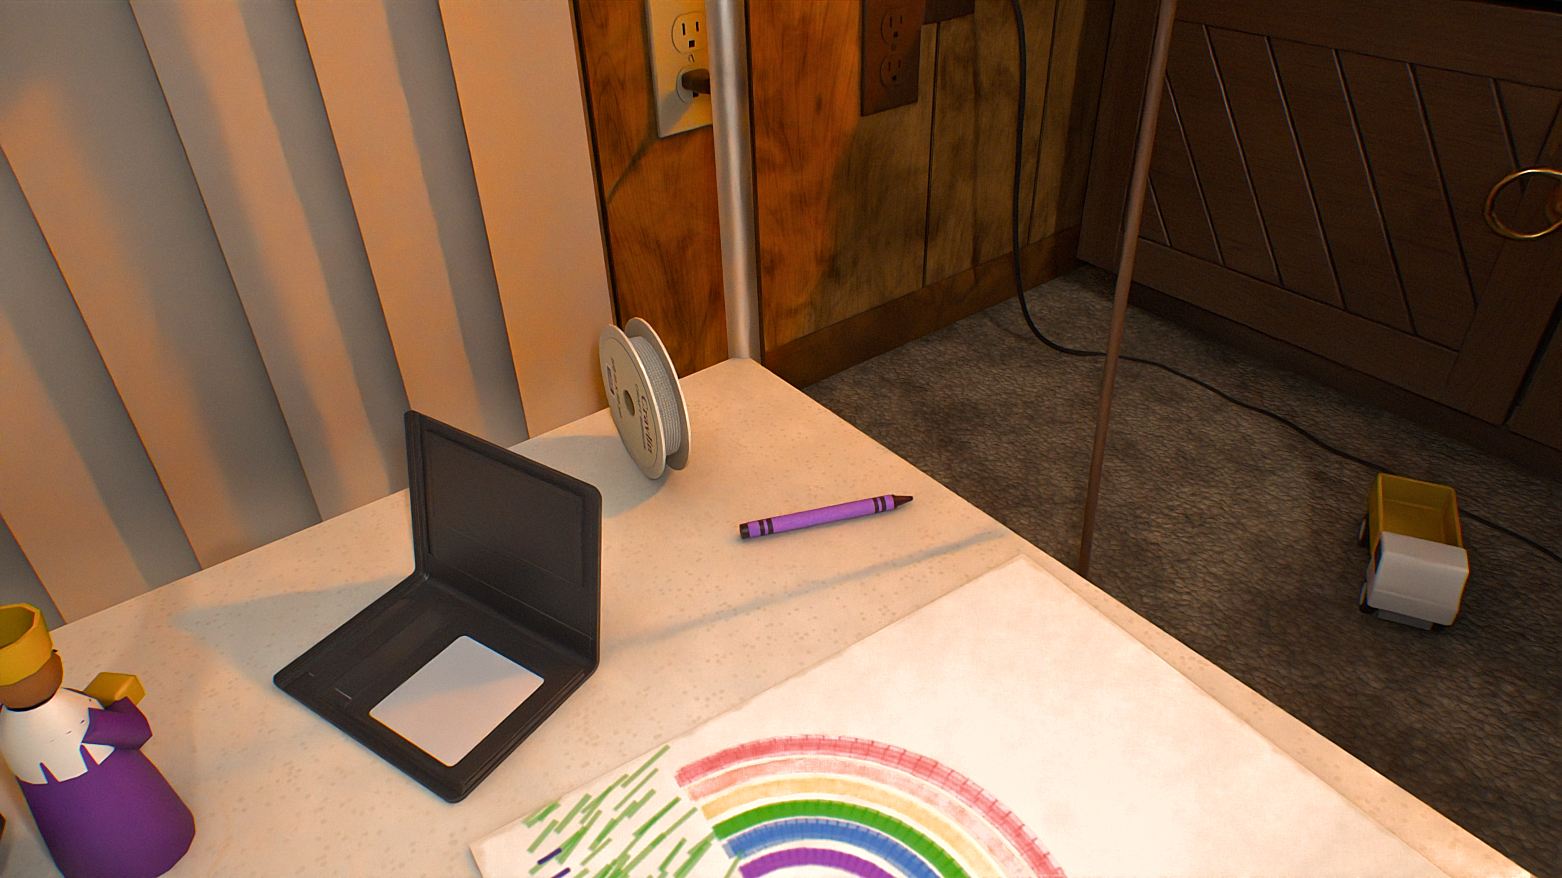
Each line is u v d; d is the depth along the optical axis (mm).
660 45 787
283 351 618
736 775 394
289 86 565
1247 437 965
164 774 405
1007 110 1073
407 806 389
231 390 619
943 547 501
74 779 338
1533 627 755
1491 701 700
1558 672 719
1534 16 738
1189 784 384
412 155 622
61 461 576
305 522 688
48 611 611
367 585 492
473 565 468
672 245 885
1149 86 404
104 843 352
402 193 626
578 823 378
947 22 966
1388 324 905
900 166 1013
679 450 537
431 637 452
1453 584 725
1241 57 923
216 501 637
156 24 507
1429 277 863
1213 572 814
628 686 434
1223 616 774
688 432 514
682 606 473
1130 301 1193
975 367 1089
